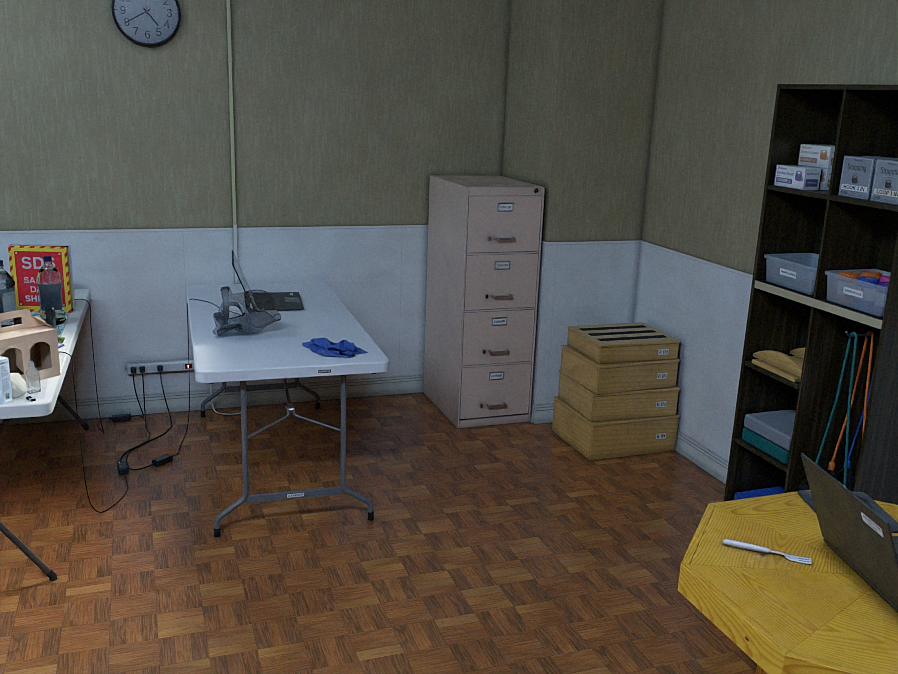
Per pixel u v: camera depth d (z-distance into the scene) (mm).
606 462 4508
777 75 3829
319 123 4845
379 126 4958
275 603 3172
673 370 4583
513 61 5023
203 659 2849
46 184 4477
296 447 4550
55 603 3122
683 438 4626
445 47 4964
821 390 3391
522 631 3061
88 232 4594
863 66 3379
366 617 3109
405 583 3332
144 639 2940
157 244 4724
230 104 4654
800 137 3458
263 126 4752
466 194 4549
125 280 4718
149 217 4682
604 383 4446
